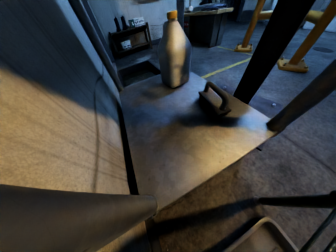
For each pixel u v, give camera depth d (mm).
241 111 358
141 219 137
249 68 450
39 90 142
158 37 2332
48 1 263
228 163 255
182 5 446
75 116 201
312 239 133
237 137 297
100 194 82
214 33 1459
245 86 507
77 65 300
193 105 419
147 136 353
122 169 314
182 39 391
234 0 4235
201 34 1765
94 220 60
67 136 162
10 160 85
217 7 1292
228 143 289
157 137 343
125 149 423
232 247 273
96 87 388
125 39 2092
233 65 1080
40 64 161
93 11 1626
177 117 389
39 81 148
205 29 1646
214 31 1437
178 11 463
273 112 586
